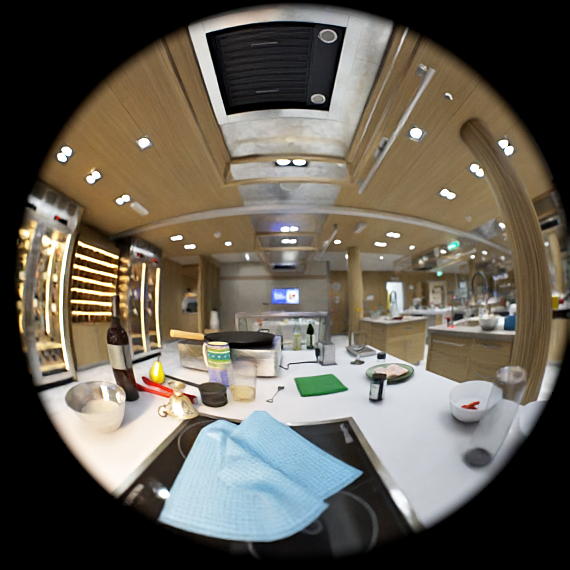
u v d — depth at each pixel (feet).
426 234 9.701
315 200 7.219
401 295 25.457
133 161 2.955
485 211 4.886
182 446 0.647
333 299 24.496
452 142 2.397
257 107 1.974
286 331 10.149
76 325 3.702
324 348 2.903
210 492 0.331
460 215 6.247
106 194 3.647
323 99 1.817
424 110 1.855
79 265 4.177
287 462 0.684
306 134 3.630
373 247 13.376
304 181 4.435
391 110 1.717
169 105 1.742
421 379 1.624
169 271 16.228
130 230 7.223
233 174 5.199
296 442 0.914
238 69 1.088
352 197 6.806
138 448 0.422
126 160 2.740
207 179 5.199
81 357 3.540
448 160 3.190
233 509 0.256
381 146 3.449
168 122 2.246
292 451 0.797
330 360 2.880
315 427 1.117
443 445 0.470
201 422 1.024
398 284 26.390
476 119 1.152
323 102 1.884
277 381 2.202
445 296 25.201
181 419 0.984
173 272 17.053
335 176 5.511
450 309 10.750
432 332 5.080
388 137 3.259
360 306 12.913
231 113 1.948
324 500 0.353
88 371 3.697
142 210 5.701
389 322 8.891
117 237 7.303
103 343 5.632
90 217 4.358
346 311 24.361
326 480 0.505
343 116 2.862
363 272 25.059
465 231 7.869
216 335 3.134
